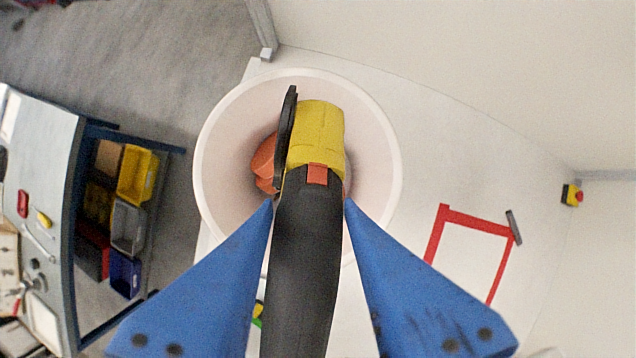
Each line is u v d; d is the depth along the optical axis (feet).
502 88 1.381
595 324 1.150
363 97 1.032
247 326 0.220
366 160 1.441
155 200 4.062
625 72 0.538
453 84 1.671
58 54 4.600
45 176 1.693
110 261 3.648
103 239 3.848
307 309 0.357
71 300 1.930
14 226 1.675
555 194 1.925
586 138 1.244
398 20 1.183
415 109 1.896
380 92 1.891
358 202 1.496
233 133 1.258
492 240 1.915
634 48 0.422
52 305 1.703
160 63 4.684
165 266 4.726
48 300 1.702
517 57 0.989
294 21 1.485
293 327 0.351
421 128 1.898
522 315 1.933
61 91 4.625
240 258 0.264
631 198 1.135
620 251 1.146
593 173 1.624
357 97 1.047
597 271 1.346
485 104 1.734
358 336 1.906
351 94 1.059
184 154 4.684
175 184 4.717
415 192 1.901
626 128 0.821
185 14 4.678
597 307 1.202
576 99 0.957
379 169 1.229
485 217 1.912
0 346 2.876
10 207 1.681
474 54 1.190
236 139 1.330
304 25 1.515
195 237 4.731
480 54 1.159
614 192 1.344
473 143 1.905
